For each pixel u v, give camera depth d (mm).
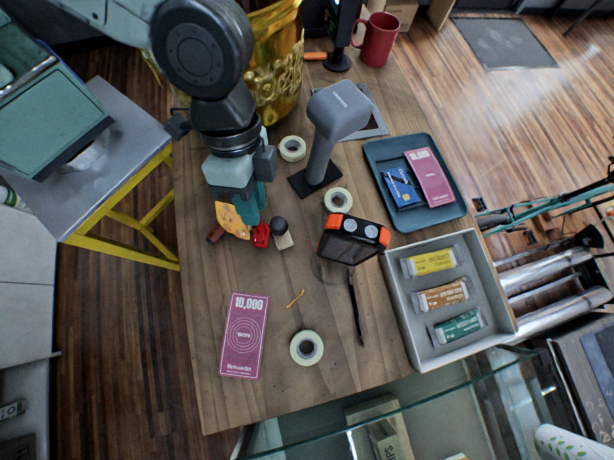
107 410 1073
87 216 548
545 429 309
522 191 1637
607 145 1872
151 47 157
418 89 1863
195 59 161
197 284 399
